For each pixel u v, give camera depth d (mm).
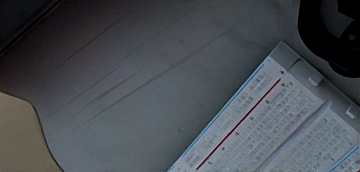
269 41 379
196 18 397
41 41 468
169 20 407
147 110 448
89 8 434
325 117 368
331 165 380
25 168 91
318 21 356
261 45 383
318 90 367
